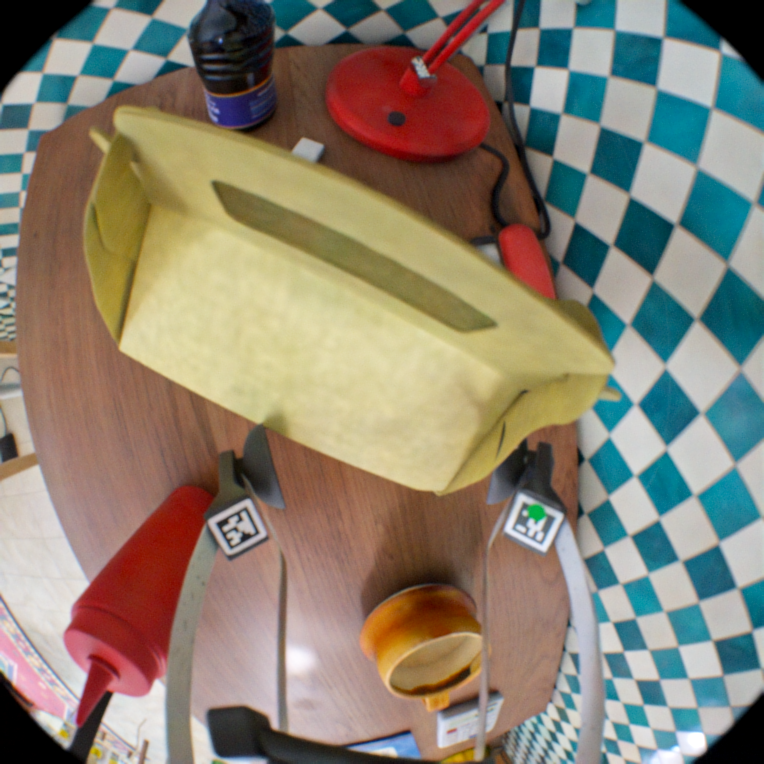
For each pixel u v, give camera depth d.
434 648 0.272
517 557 0.304
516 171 0.278
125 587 0.095
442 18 0.209
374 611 0.243
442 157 0.248
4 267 0.331
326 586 0.258
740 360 0.130
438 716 0.302
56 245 0.177
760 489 0.114
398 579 0.274
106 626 0.071
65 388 0.193
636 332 0.223
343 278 0.095
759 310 0.107
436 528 0.278
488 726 0.318
